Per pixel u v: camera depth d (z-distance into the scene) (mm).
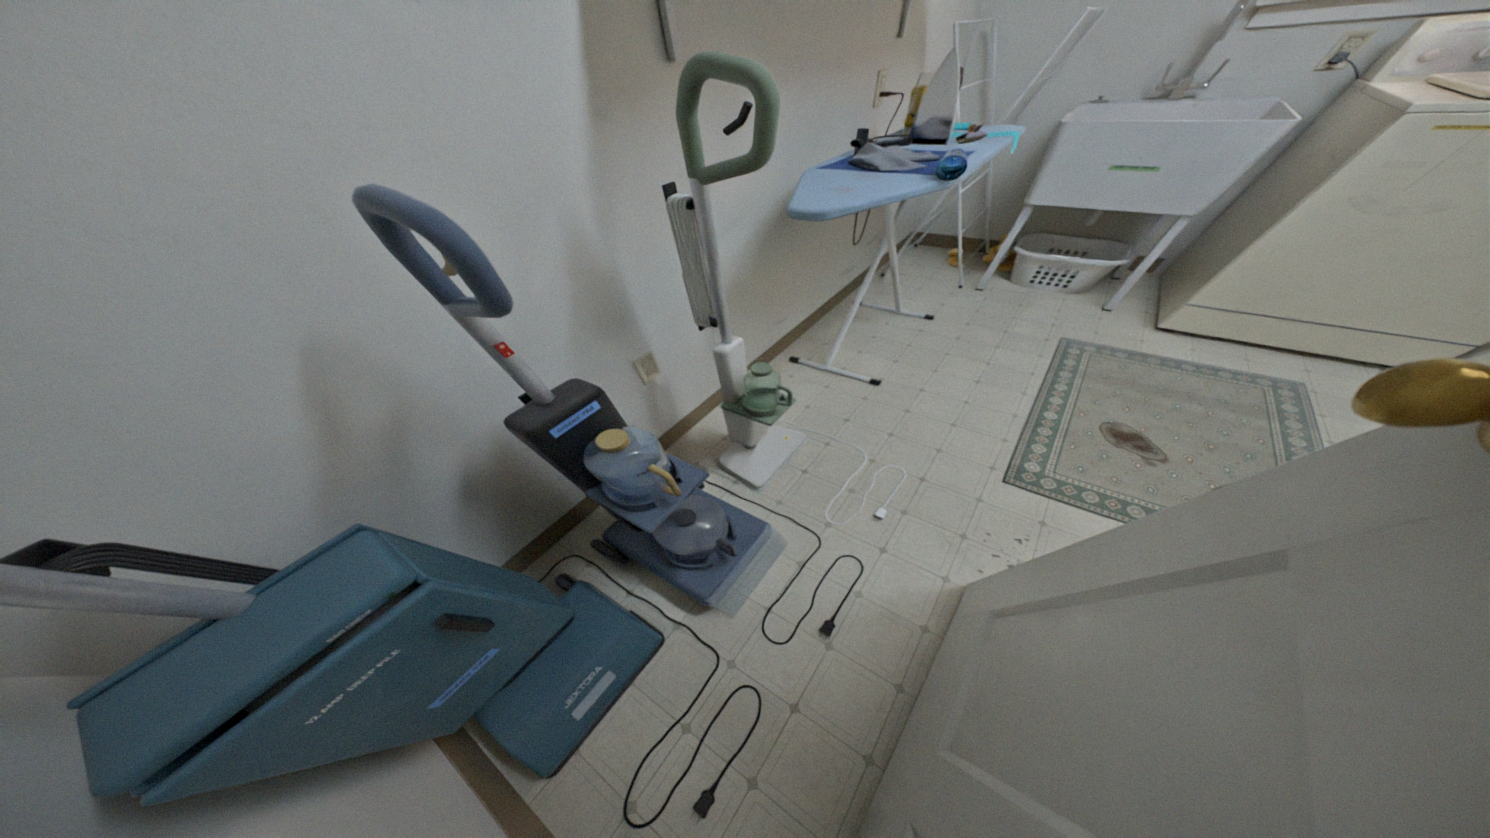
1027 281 1960
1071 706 402
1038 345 1630
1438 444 251
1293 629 270
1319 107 1396
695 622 929
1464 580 204
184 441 452
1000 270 2129
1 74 289
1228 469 1121
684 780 727
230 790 462
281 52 377
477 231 581
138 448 428
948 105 1057
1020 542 1015
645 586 1001
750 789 712
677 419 1312
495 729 741
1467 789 166
